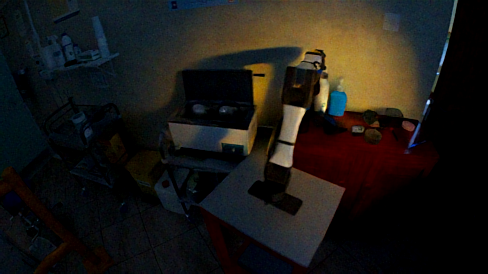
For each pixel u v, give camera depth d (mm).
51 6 1270
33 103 2221
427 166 862
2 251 882
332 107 1134
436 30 775
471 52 777
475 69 827
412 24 811
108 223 1724
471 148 1172
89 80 1651
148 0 1114
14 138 1814
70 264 1370
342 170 1033
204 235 1627
